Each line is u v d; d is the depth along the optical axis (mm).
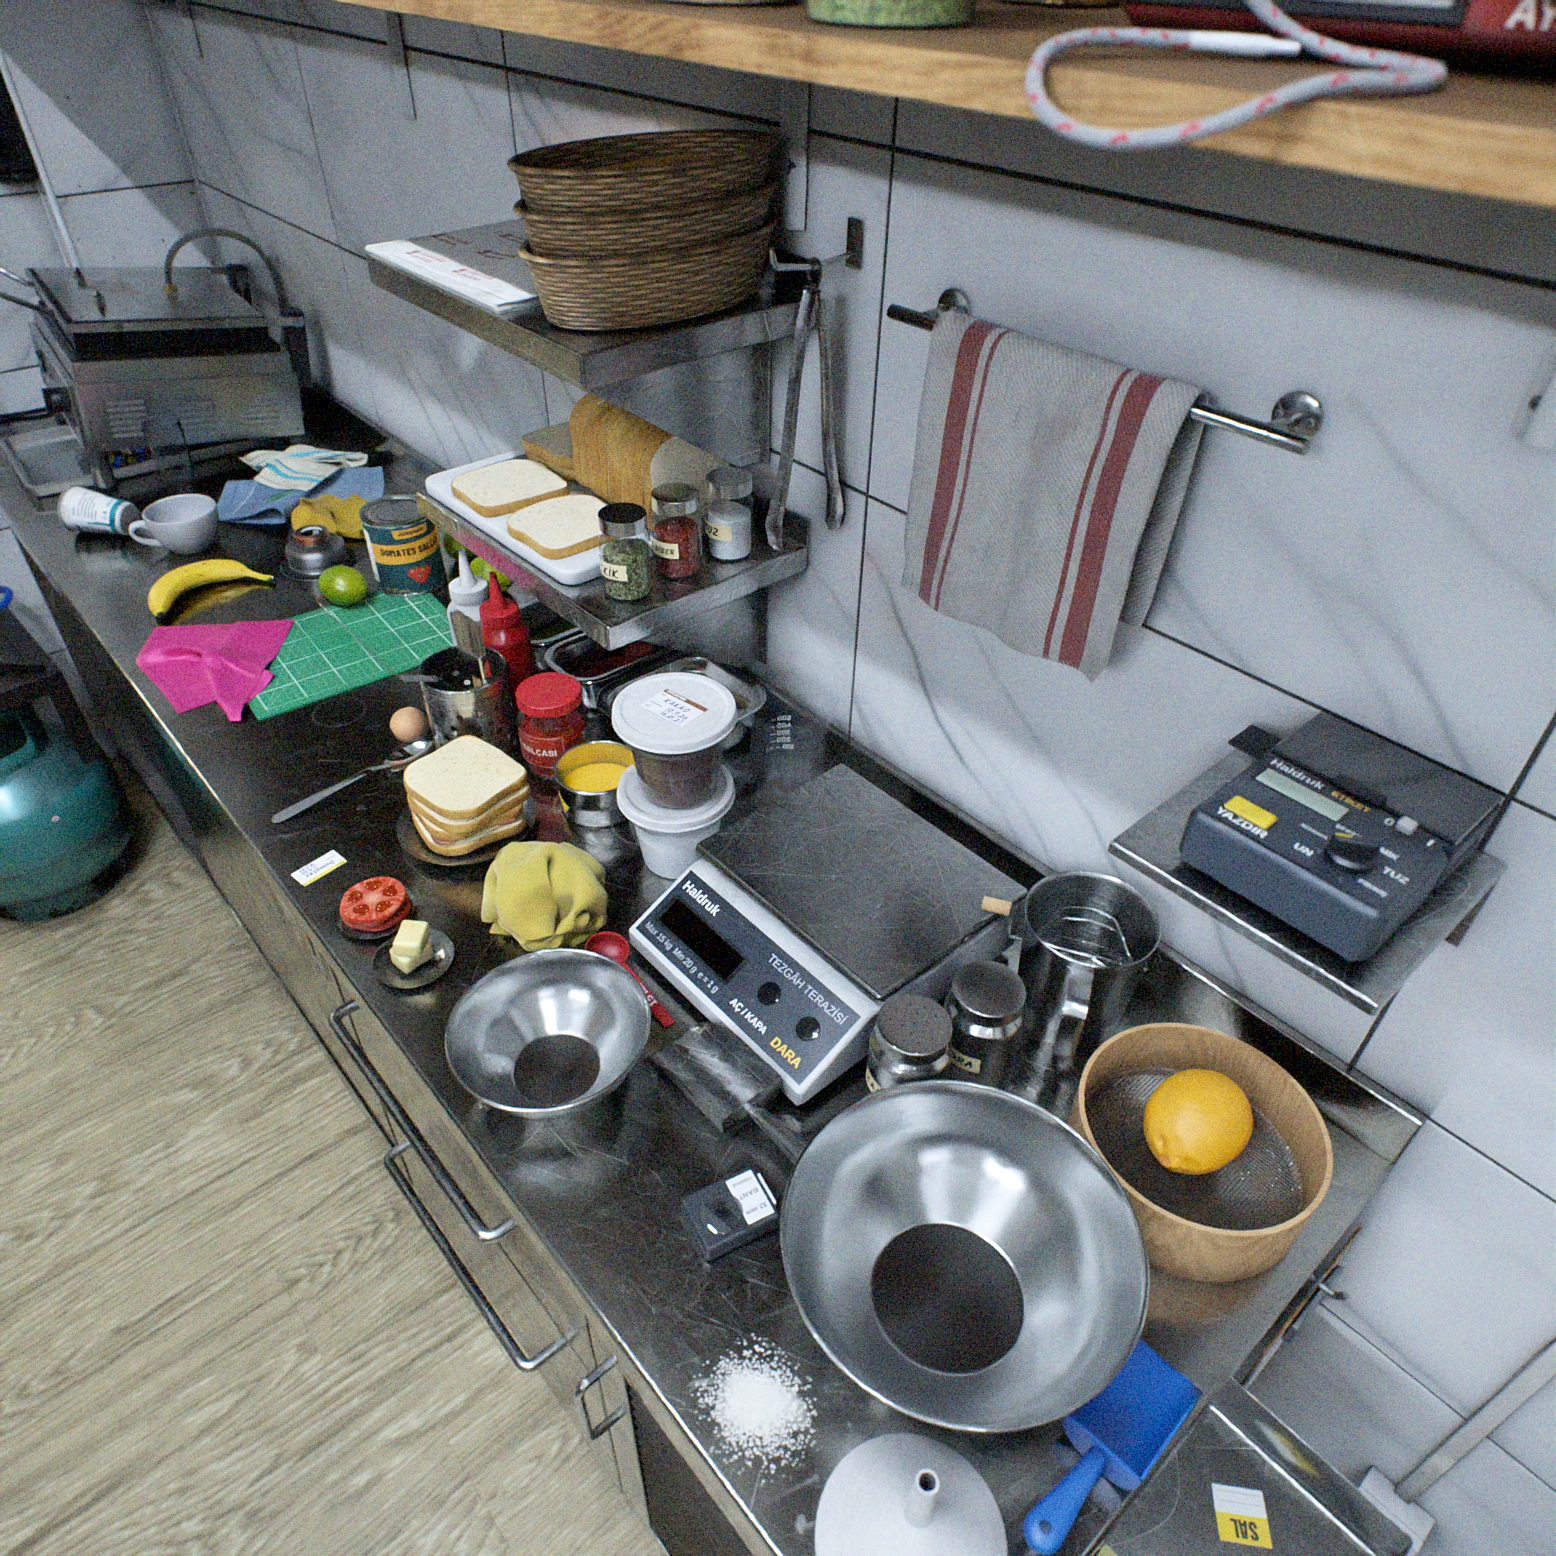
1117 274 775
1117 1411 751
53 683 2018
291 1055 1993
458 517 1203
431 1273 1685
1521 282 601
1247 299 715
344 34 1464
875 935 970
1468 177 307
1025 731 1035
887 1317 800
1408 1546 817
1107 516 796
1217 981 975
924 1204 859
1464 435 652
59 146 1965
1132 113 370
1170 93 358
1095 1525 700
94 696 2444
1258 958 936
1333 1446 1130
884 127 872
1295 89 325
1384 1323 1003
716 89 993
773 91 943
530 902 1068
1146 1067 958
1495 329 618
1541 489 633
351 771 1281
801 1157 796
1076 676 959
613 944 1064
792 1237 767
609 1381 1060
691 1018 1009
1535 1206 833
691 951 1018
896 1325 795
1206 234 717
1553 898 727
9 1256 1696
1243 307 719
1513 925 755
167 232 2138
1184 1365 777
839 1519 683
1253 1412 900
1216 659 847
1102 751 973
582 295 883
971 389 842
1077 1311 777
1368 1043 888
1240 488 772
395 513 1548
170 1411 1528
